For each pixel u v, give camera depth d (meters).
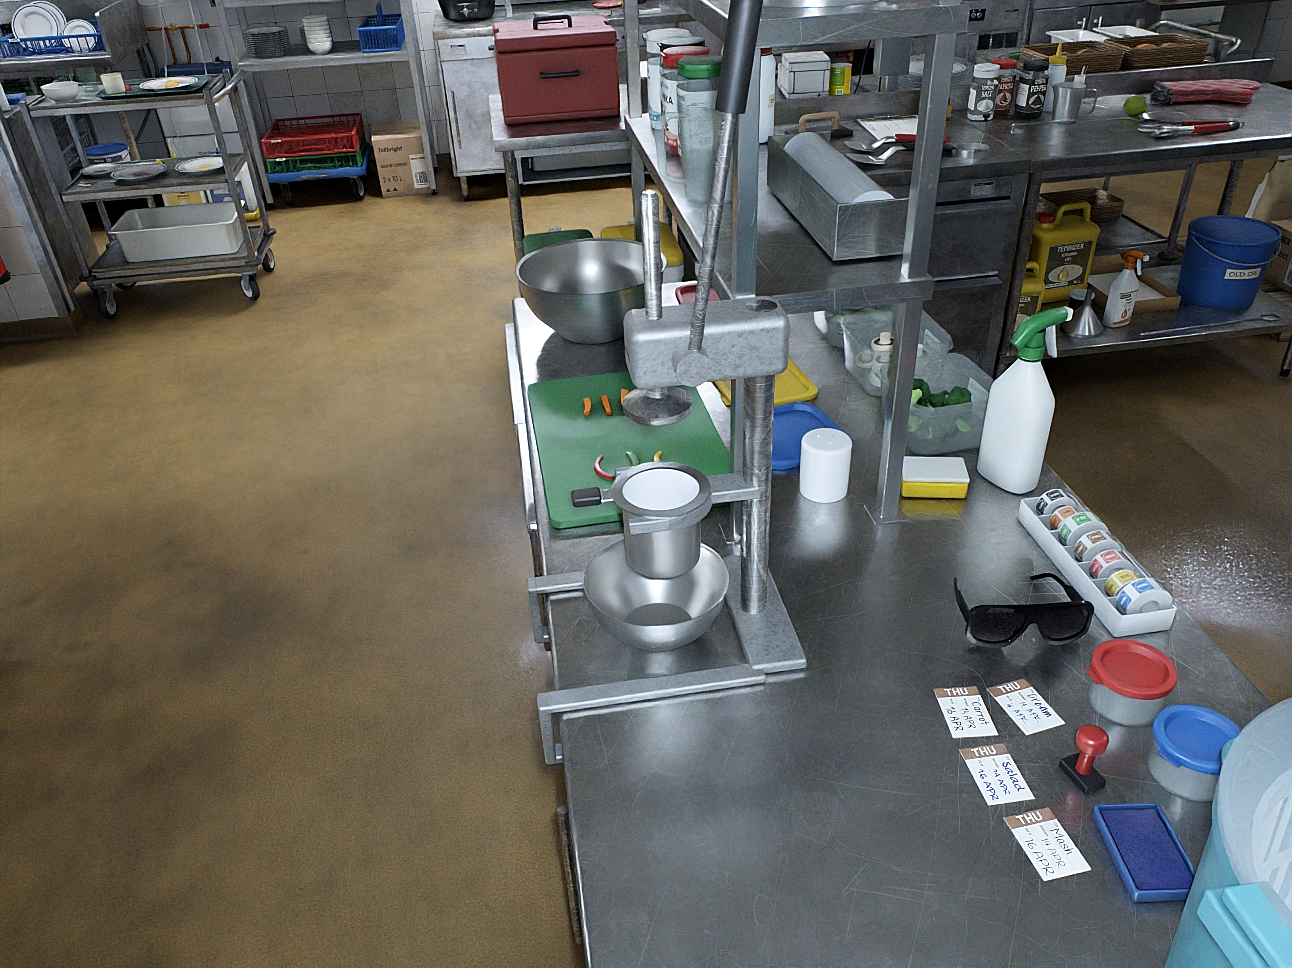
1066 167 2.981
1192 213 5.026
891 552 1.385
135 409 3.756
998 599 1.294
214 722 2.402
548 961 1.860
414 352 4.069
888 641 1.237
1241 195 5.215
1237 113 3.263
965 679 1.178
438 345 4.115
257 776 2.257
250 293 4.572
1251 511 2.930
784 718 1.139
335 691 2.471
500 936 1.906
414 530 3.028
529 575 2.822
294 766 2.277
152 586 2.853
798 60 3.516
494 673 2.499
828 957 0.900
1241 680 1.159
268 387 3.862
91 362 4.115
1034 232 3.567
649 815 1.036
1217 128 3.086
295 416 3.659
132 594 2.827
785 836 1.007
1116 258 4.581
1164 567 2.734
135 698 2.481
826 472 1.459
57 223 4.302
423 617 2.690
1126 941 0.901
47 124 4.326
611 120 3.472
